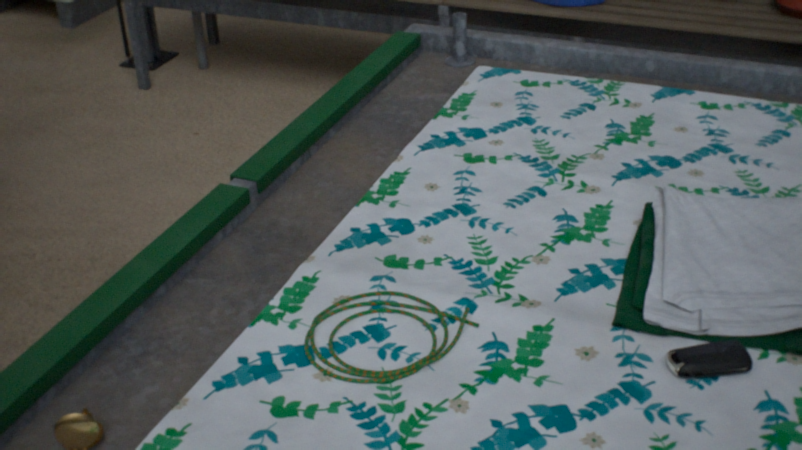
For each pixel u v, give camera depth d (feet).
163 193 9.128
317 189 4.166
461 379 3.116
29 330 7.435
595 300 3.441
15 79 11.511
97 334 3.220
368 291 3.520
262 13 10.228
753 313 3.308
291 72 11.405
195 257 3.700
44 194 9.186
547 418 2.954
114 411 3.044
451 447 2.866
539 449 2.847
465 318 3.338
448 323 3.358
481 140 4.488
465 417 2.970
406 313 3.396
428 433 2.917
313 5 10.543
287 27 12.633
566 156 4.334
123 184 9.297
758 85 4.819
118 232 8.578
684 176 4.152
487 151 4.394
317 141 4.446
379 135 4.570
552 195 4.055
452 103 4.828
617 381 3.083
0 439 2.908
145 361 3.244
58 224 8.723
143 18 11.478
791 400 2.982
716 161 4.252
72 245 8.424
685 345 3.212
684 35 9.495
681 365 3.064
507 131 4.555
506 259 3.674
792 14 8.617
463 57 5.226
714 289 3.405
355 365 3.190
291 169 4.268
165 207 8.912
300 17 10.081
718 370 3.056
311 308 3.456
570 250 3.710
